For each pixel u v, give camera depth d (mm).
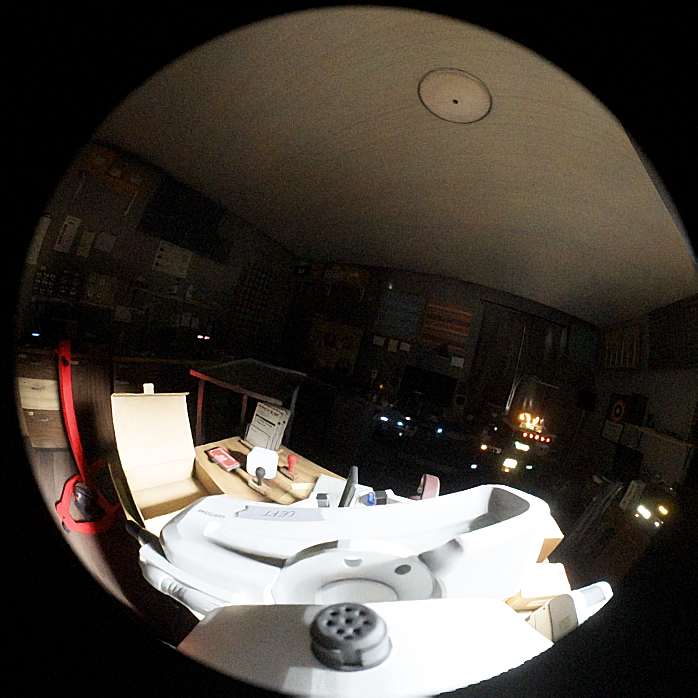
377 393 2780
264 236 2441
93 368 627
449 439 1866
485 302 2351
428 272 2582
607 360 1403
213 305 1938
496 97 268
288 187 1393
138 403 280
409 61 223
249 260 2303
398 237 1936
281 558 53
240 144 823
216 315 2171
